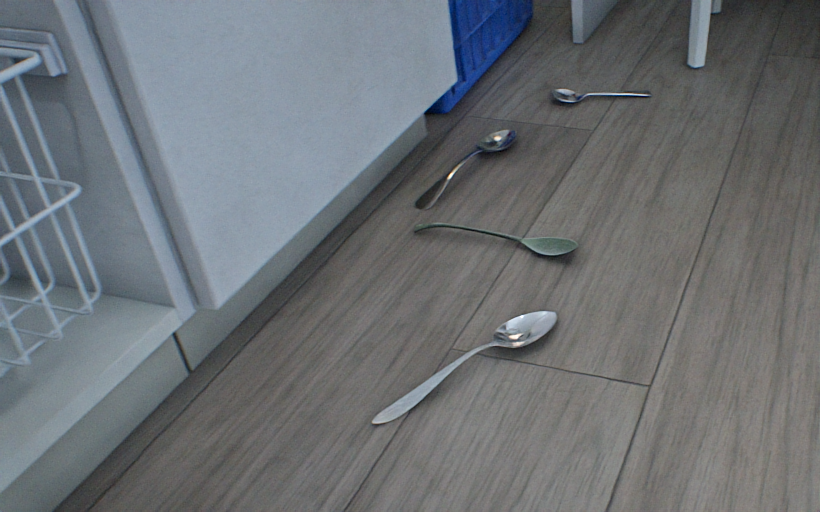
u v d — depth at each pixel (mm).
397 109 965
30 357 657
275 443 714
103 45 588
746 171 1068
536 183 1056
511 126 1186
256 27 713
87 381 633
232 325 834
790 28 1467
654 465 685
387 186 1059
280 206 784
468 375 776
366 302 868
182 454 706
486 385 765
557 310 850
